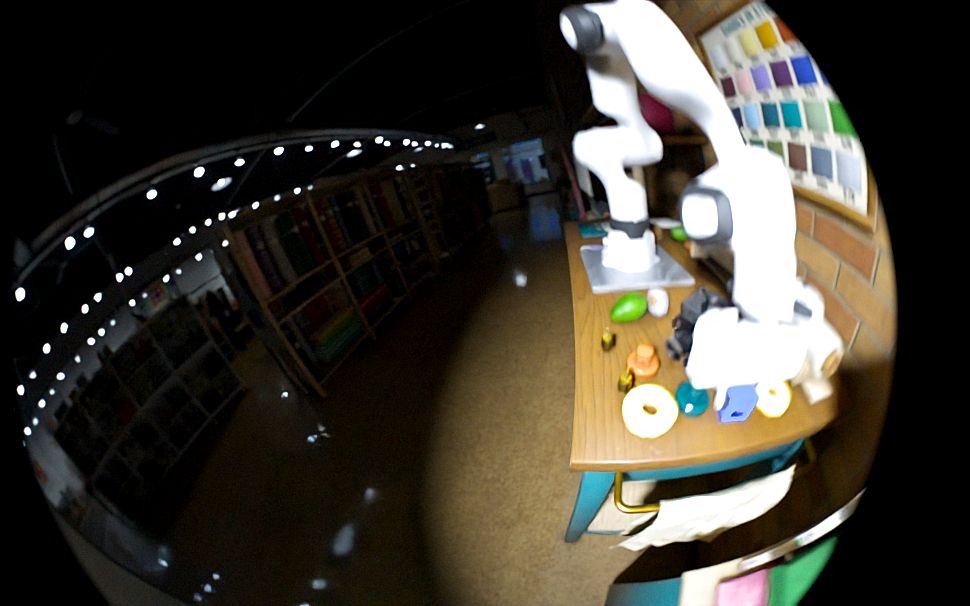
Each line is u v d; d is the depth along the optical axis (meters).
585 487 0.356
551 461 1.058
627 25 0.115
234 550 0.779
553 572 0.603
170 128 1.250
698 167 0.509
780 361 0.120
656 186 1.010
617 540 0.607
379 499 1.125
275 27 0.988
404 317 3.027
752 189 0.098
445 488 1.108
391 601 0.614
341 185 2.482
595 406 0.322
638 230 0.514
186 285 5.349
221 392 2.586
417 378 1.961
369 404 1.852
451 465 1.221
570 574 0.569
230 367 2.528
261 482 1.329
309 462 1.453
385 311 2.954
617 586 0.361
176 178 2.407
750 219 0.114
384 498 1.126
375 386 2.030
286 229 1.828
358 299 2.800
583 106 2.117
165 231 3.752
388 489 1.173
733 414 0.182
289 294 2.045
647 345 0.320
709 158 0.437
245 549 0.806
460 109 7.188
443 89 5.018
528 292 2.589
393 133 5.653
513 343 1.958
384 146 9.247
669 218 0.858
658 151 0.391
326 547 0.880
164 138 1.300
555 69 2.785
